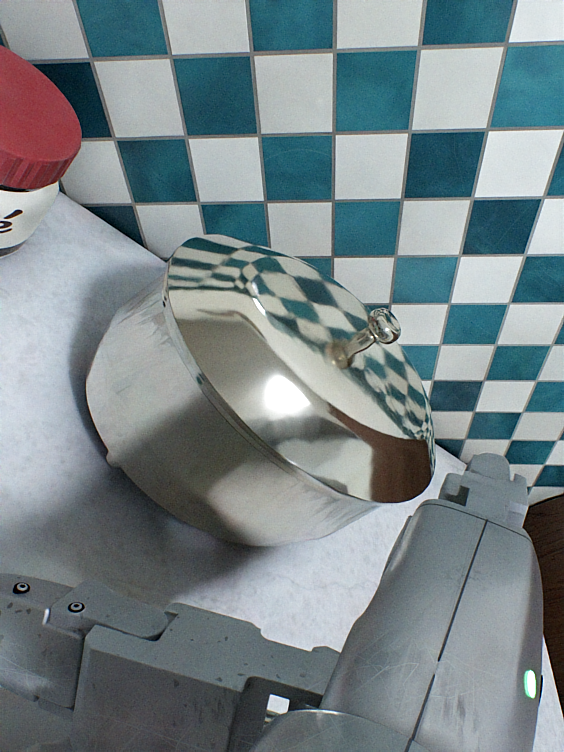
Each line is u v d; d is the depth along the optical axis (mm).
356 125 360
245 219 417
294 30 321
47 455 298
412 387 325
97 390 295
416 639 109
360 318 316
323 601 384
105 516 304
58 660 123
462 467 629
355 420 270
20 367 312
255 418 249
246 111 357
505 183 385
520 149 366
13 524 269
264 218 416
